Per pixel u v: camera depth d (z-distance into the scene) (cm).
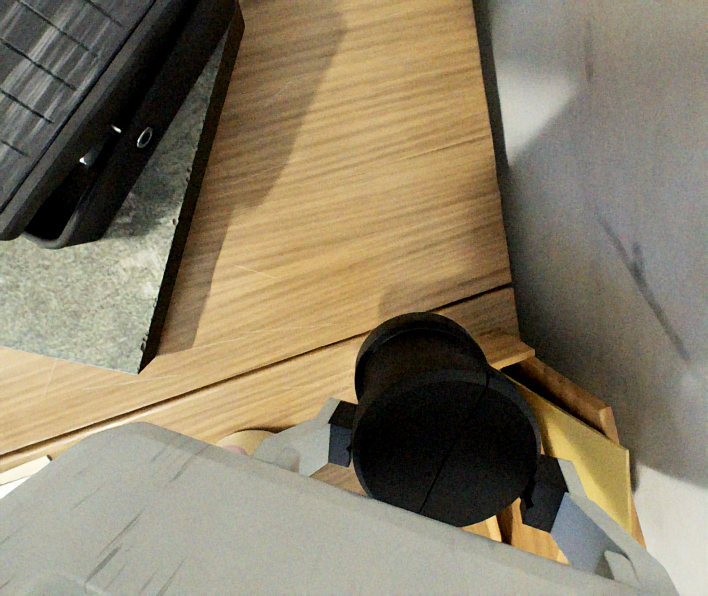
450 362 10.2
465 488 10.6
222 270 22.7
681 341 18.5
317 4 19.9
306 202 22.6
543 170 24.3
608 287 22.0
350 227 23.5
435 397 9.8
